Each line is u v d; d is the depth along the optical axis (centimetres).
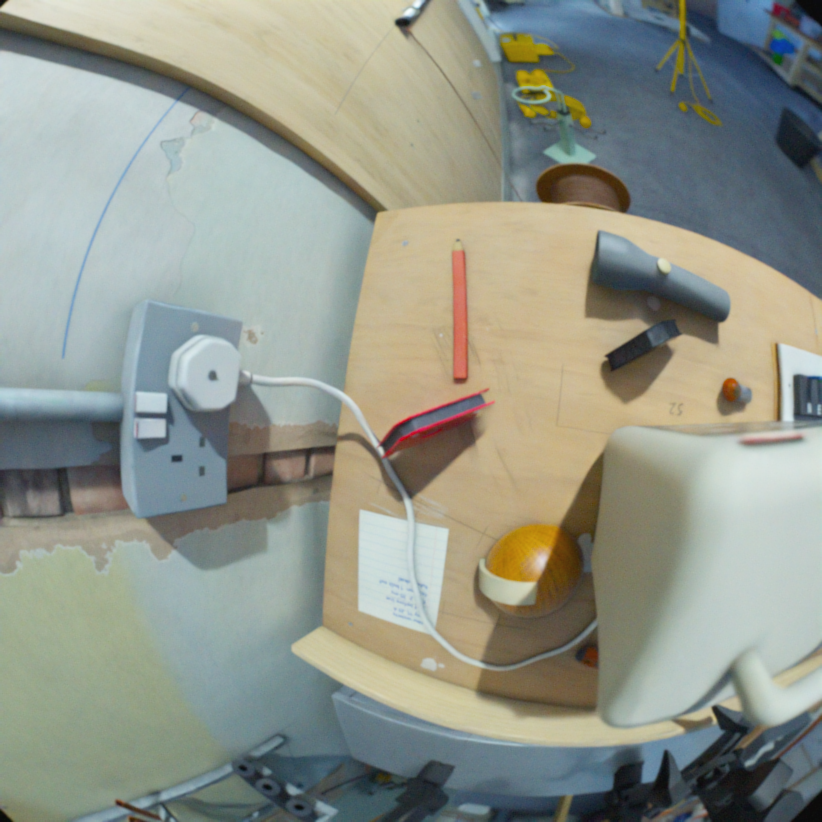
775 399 12.7
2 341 5.1
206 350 16.5
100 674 8.1
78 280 10.6
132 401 14.1
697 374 18.9
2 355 5.3
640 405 22.0
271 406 30.9
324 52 17.0
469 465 29.4
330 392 29.1
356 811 51.3
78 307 11.3
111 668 9.9
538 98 96.2
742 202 45.7
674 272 16.8
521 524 26.8
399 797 17.4
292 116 19.8
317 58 17.0
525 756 21.0
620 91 67.0
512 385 27.7
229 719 22.2
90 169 6.9
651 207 80.0
